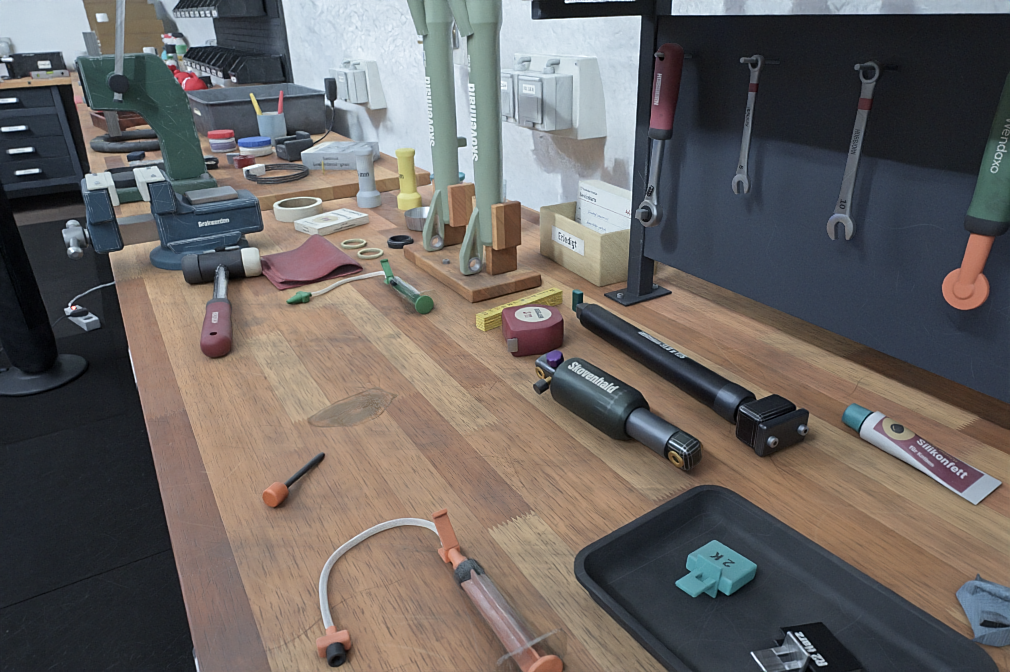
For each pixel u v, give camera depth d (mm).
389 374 740
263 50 2713
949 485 542
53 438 2173
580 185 1058
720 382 641
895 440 576
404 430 641
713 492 513
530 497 549
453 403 682
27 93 4397
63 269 3619
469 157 1637
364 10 1831
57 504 1878
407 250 1065
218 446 625
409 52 1699
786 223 683
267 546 506
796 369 726
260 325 864
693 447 547
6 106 4367
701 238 788
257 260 1005
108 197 986
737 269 752
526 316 784
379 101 1944
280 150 1815
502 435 629
